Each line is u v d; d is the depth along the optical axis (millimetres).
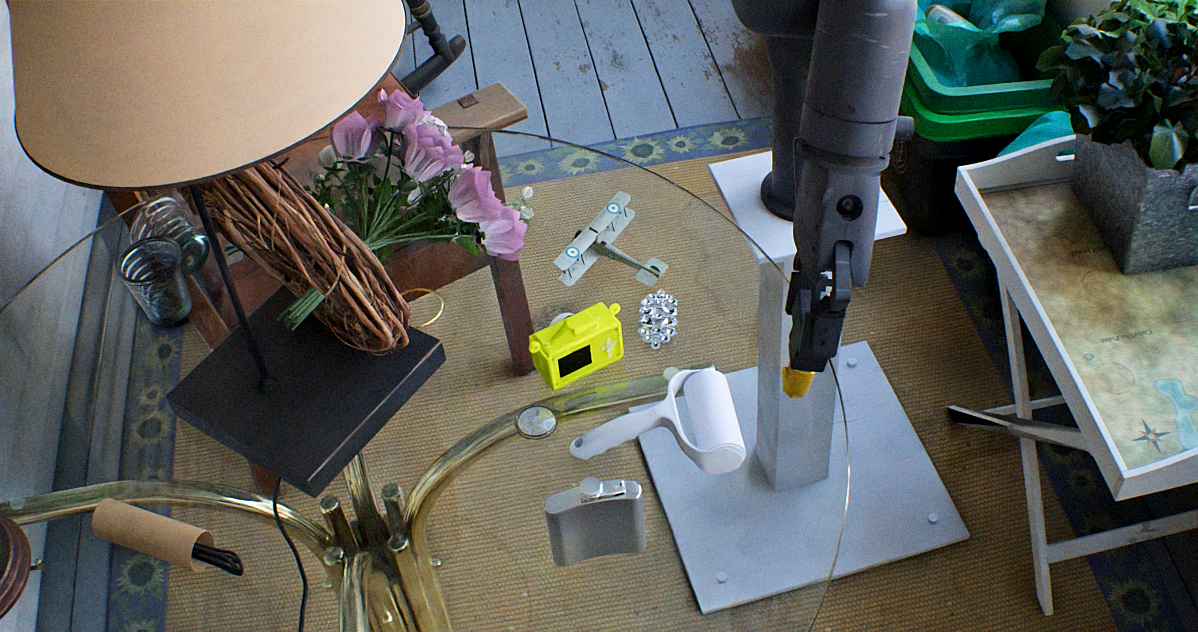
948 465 2220
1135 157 1742
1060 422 2262
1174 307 1830
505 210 1529
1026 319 1832
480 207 1449
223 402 1419
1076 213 1991
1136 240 1822
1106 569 2033
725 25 3256
